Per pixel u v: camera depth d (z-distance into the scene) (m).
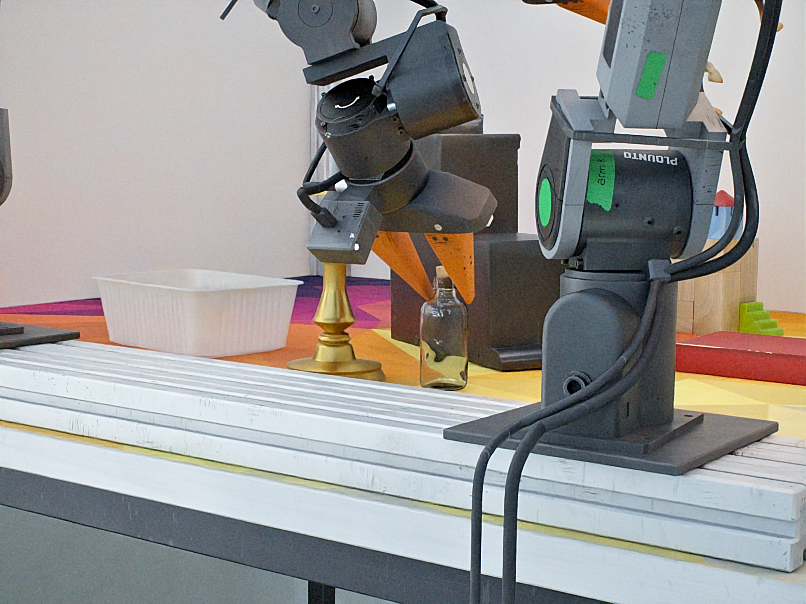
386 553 0.787
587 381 0.709
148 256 1.848
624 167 0.728
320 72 0.995
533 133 1.914
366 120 0.988
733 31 1.736
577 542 0.704
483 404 0.854
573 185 0.710
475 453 0.749
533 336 1.262
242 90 1.975
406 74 0.980
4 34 1.631
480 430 0.746
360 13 0.987
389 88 1.003
